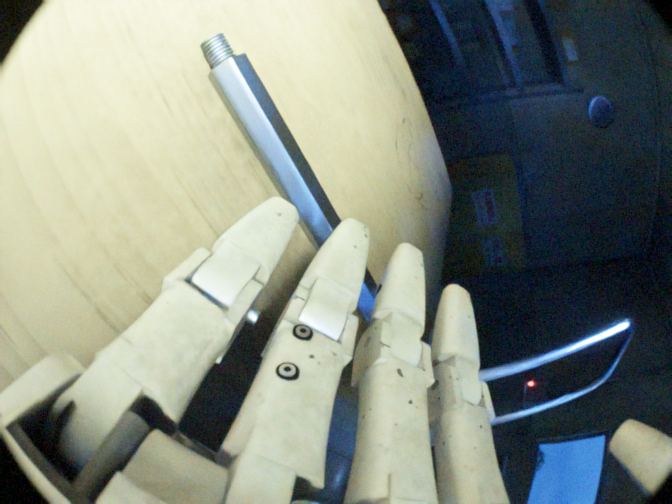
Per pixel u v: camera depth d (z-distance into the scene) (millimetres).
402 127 411
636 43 909
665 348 1336
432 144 568
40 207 61
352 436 222
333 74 254
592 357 1909
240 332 145
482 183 2188
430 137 563
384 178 327
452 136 2452
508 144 2278
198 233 130
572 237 2575
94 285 82
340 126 255
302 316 55
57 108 61
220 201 143
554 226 2600
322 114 232
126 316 93
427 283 425
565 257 2772
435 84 2173
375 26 391
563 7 980
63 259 70
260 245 58
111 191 91
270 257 59
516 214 2240
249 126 144
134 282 99
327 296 62
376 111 333
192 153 128
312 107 220
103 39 71
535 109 1945
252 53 163
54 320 63
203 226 133
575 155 2023
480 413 53
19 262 51
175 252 118
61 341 64
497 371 455
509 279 3148
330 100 245
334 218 190
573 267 2753
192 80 125
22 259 52
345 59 280
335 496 188
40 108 52
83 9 51
